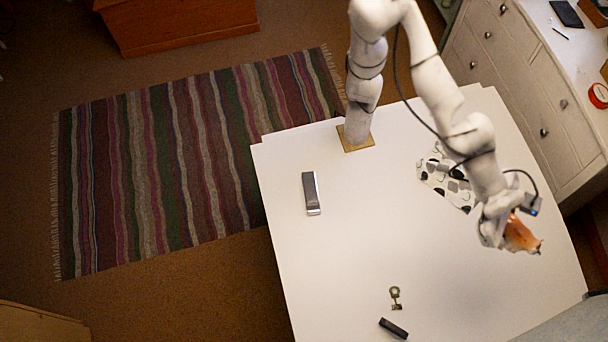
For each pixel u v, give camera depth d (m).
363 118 1.219
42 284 1.884
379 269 1.205
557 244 1.216
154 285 1.884
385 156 1.375
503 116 1.436
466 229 1.253
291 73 2.423
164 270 1.914
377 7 0.688
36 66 2.541
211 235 1.981
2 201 2.094
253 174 2.125
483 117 0.738
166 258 1.940
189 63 2.482
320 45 2.520
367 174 1.346
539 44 1.340
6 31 2.750
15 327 1.205
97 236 1.994
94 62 2.516
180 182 2.115
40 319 1.379
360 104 1.205
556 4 1.357
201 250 1.953
